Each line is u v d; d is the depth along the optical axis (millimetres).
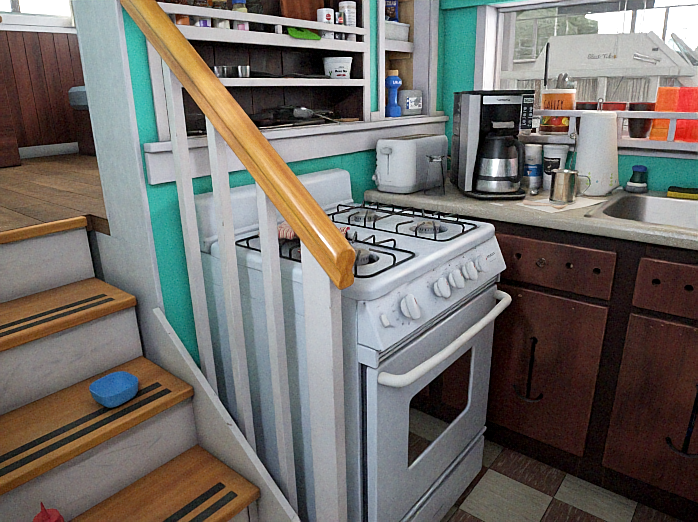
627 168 1810
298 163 1599
